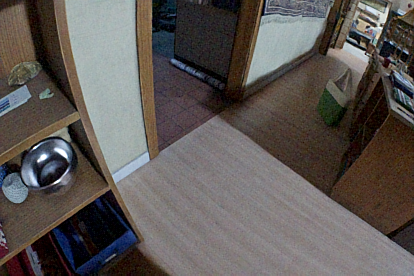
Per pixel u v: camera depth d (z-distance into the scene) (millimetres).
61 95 359
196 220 1101
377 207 1035
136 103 1037
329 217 1177
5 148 231
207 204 1190
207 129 1700
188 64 2472
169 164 1380
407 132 752
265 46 1900
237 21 1620
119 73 853
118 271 803
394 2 3510
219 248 989
